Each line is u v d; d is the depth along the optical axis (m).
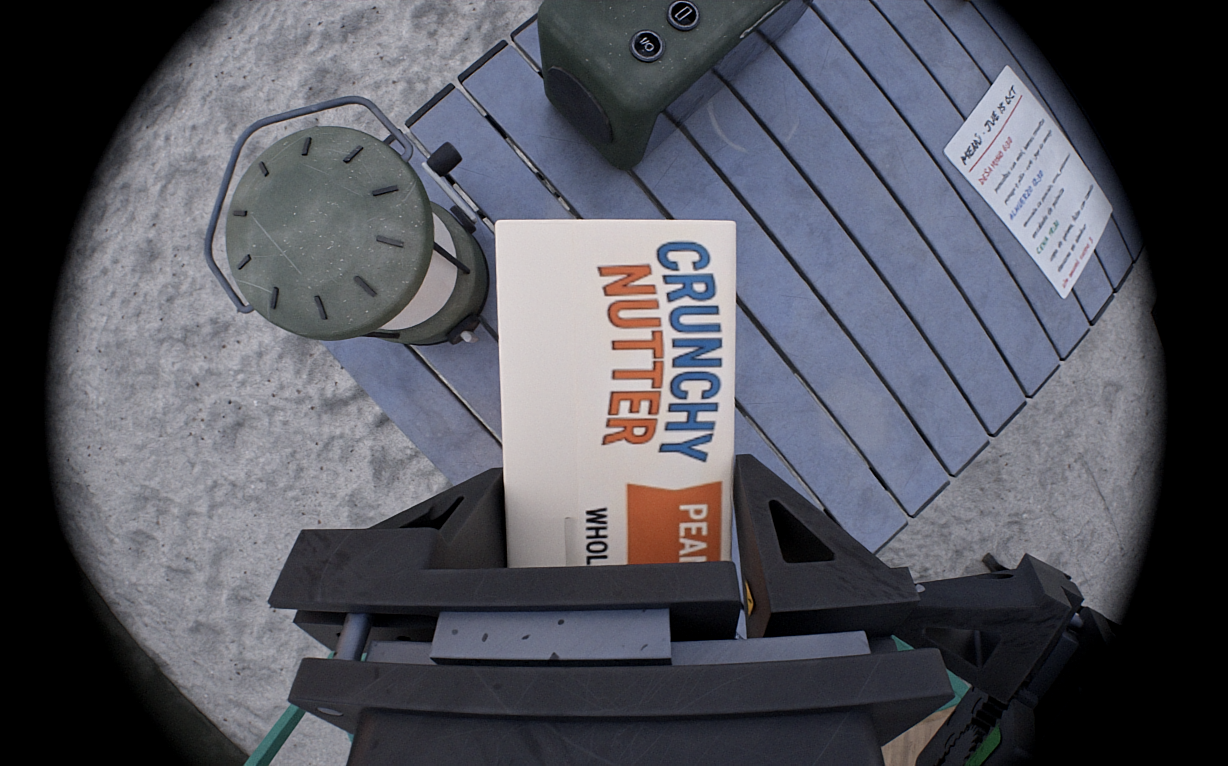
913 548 1.164
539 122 0.407
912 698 0.063
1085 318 0.458
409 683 0.072
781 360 0.442
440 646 0.079
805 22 0.410
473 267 0.355
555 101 0.381
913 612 0.129
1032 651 0.109
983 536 1.176
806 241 0.431
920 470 0.461
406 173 0.231
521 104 0.405
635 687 0.069
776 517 0.124
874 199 0.431
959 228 0.439
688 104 0.358
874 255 0.437
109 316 0.986
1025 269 0.448
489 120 0.416
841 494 0.458
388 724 0.071
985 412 0.460
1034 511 1.177
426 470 1.070
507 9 0.979
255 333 1.016
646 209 0.420
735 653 0.078
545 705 0.068
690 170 0.419
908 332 0.446
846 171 0.427
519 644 0.078
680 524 0.133
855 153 0.426
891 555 1.162
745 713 0.065
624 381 0.128
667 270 0.126
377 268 0.229
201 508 1.046
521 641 0.078
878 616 0.101
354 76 0.973
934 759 0.140
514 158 0.409
